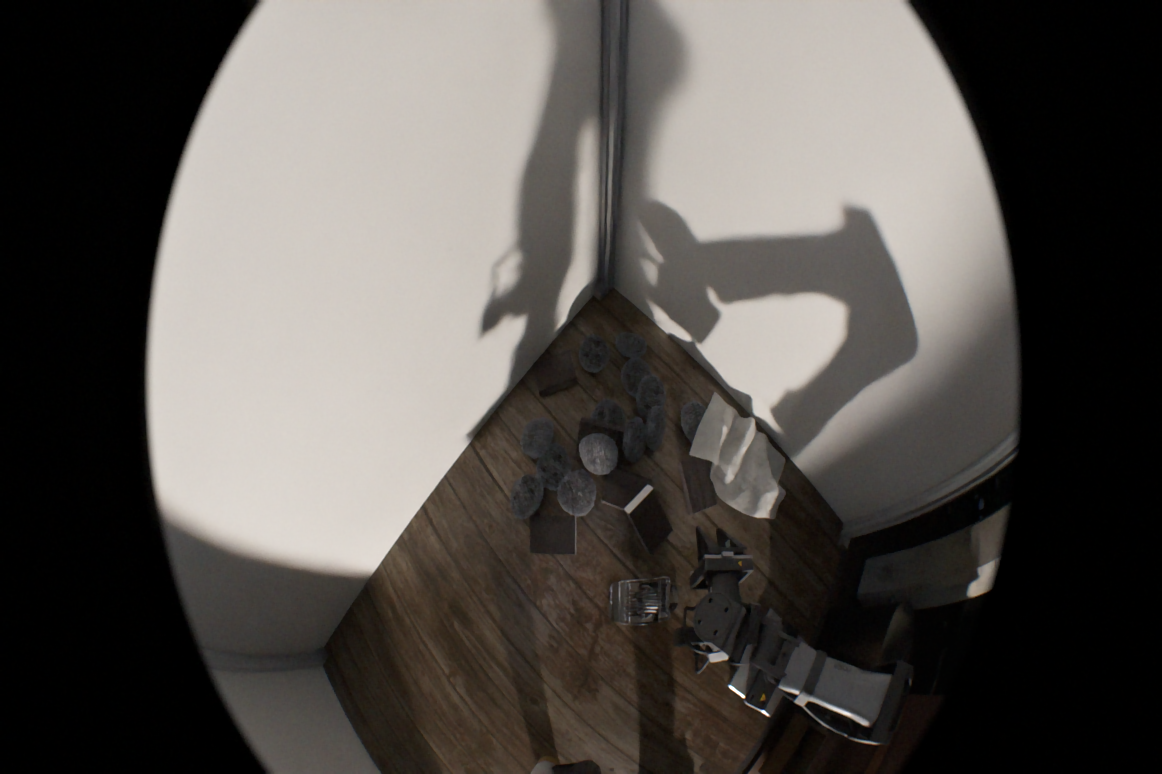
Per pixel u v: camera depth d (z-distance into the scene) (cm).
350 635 44.8
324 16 6.7
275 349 18.4
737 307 52.3
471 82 24.3
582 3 26.0
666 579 53.5
